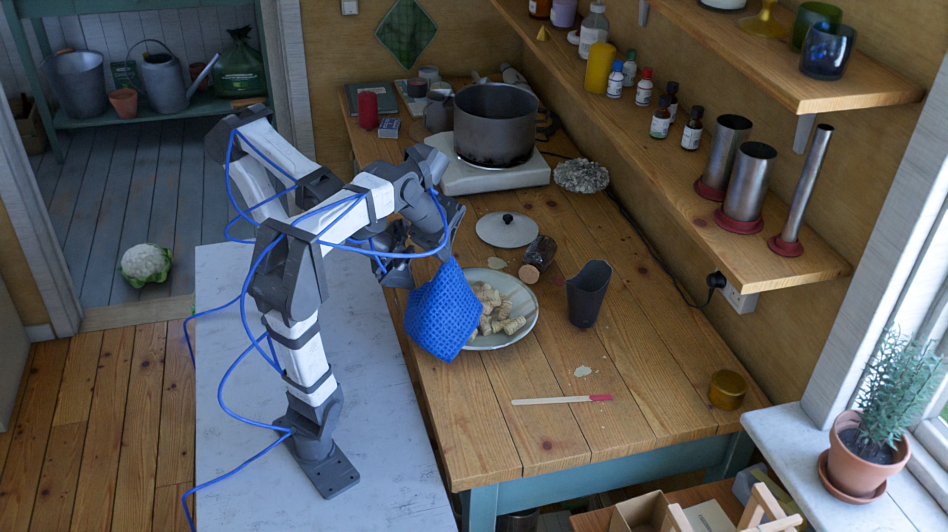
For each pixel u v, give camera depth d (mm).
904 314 1096
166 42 3908
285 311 1039
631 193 1895
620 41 1840
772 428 1249
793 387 1353
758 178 1170
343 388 1425
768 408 1286
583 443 1304
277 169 1349
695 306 1576
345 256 1757
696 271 1634
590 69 1615
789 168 1283
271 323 1099
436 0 2387
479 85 2007
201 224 3338
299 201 1379
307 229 1044
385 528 1189
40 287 2585
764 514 1277
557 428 1329
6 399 2413
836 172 1173
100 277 3016
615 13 1846
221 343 1510
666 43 1627
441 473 2035
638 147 1448
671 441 1339
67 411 2455
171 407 2487
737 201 1205
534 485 1333
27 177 2431
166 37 3893
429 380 1412
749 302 1424
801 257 1176
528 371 1439
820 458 1174
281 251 1062
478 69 2568
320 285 1062
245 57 3798
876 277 1077
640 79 1710
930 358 1152
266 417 1361
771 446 1219
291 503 1219
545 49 1835
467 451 1282
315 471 1259
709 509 1294
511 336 1473
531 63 2495
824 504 1132
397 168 1186
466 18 2450
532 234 1785
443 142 2036
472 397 1381
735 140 1238
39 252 2508
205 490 1232
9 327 2520
